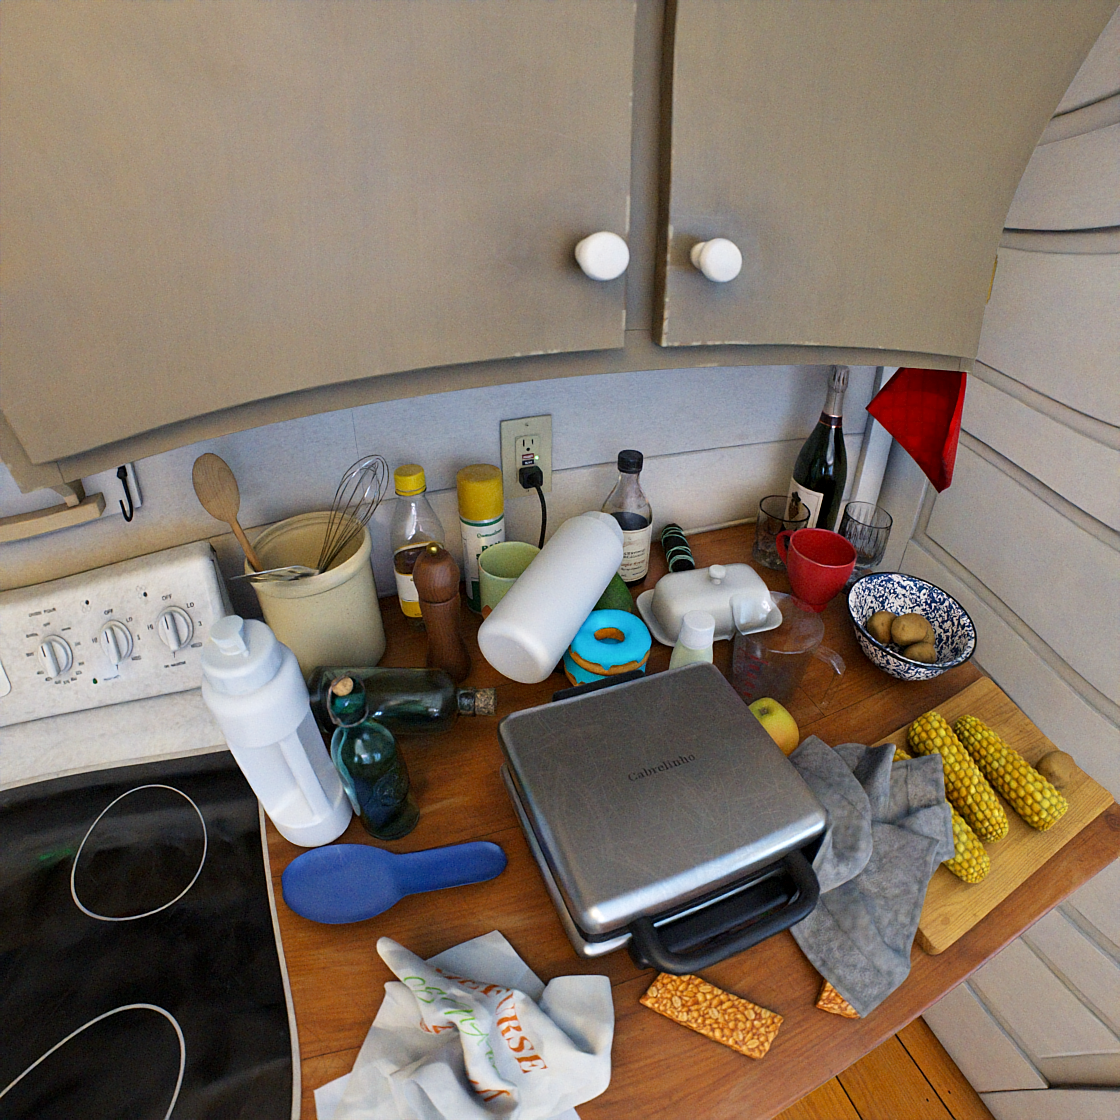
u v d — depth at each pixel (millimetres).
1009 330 723
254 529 732
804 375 914
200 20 230
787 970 428
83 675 551
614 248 364
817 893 414
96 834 539
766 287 452
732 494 997
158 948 447
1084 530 674
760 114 356
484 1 262
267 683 426
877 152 401
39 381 283
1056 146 598
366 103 275
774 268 443
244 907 507
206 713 682
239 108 251
